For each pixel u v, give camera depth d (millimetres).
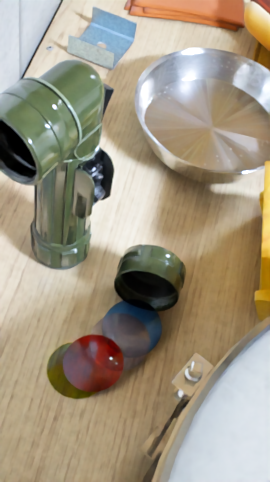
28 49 653
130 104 649
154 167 612
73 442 474
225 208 598
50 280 540
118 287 523
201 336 530
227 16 727
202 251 572
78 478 461
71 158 430
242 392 347
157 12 718
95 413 488
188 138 619
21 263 545
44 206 479
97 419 485
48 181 452
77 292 538
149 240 571
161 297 533
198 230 582
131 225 577
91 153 436
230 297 552
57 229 499
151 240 571
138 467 470
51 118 373
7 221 564
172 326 532
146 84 622
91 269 550
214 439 332
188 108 639
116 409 491
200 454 327
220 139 624
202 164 605
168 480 307
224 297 551
